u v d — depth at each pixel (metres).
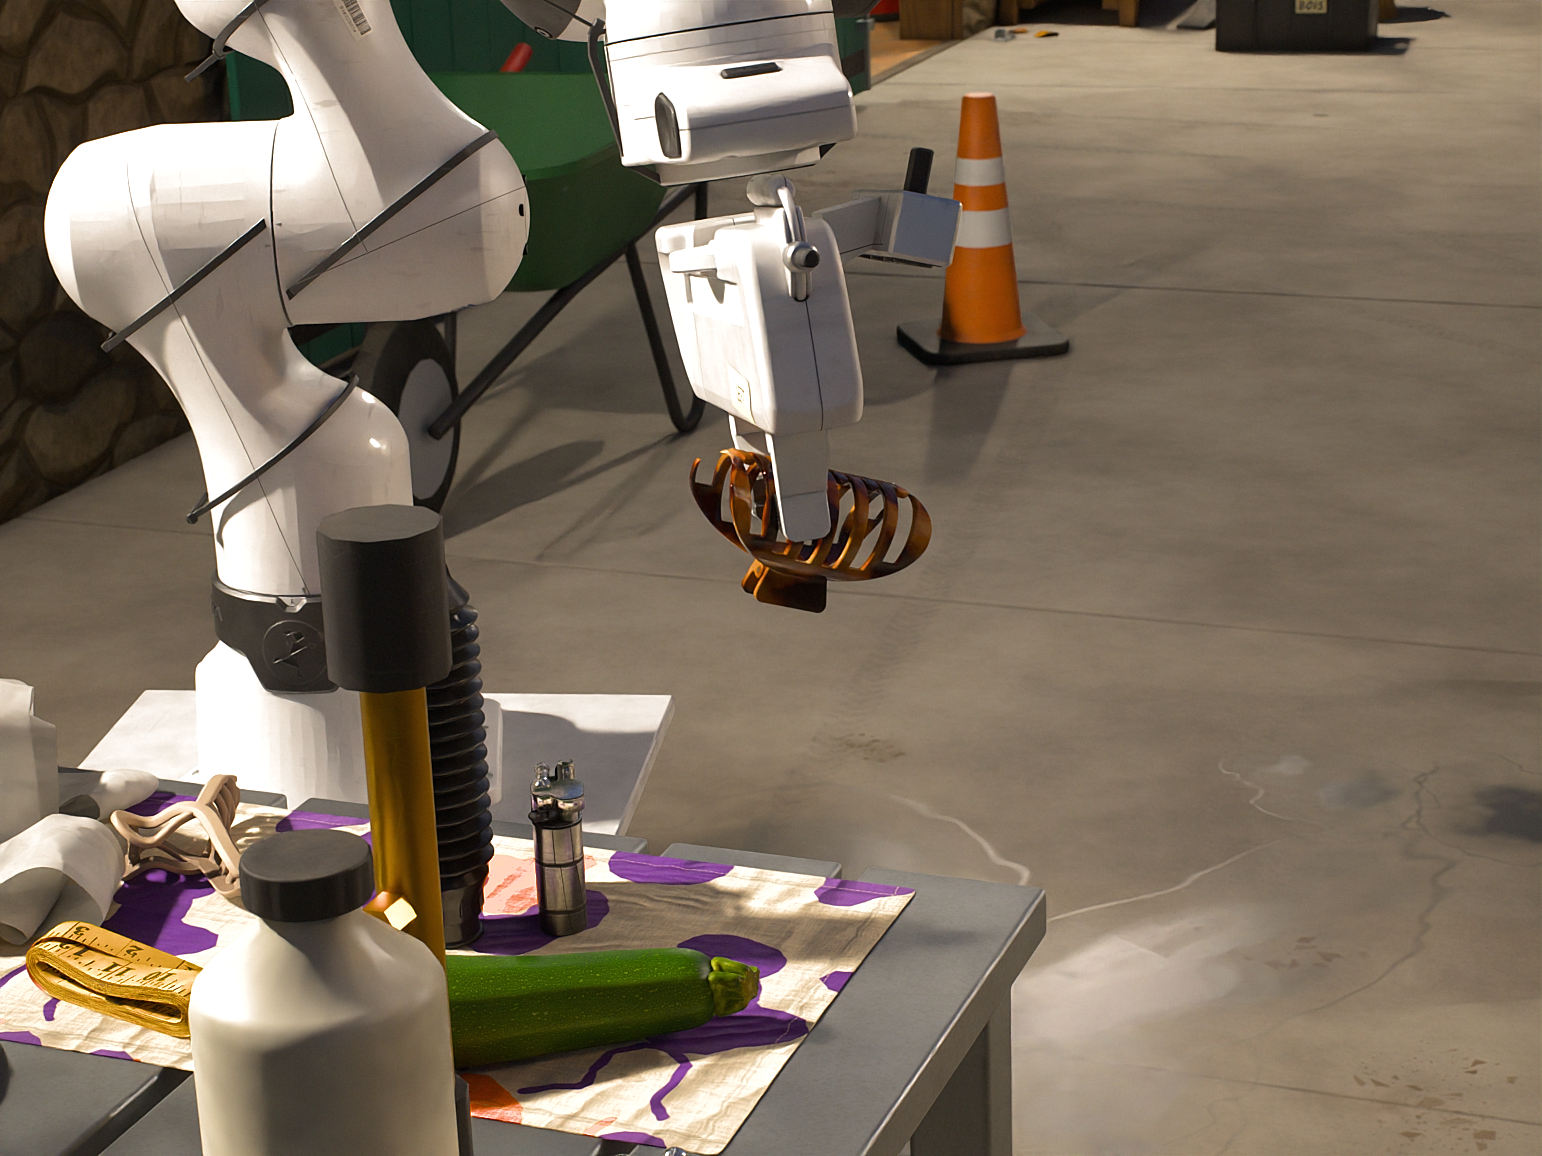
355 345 5.513
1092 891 3.227
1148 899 3.202
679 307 1.233
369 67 1.551
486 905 1.382
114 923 1.376
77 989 1.297
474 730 1.308
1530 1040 2.869
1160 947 3.090
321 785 1.640
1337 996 2.971
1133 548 4.341
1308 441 4.832
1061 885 3.244
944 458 4.815
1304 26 8.589
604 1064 1.229
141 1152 1.176
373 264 1.558
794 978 1.298
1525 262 5.982
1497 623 3.983
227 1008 0.902
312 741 1.636
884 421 5.037
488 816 1.335
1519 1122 2.724
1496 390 5.083
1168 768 3.547
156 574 4.391
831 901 1.372
